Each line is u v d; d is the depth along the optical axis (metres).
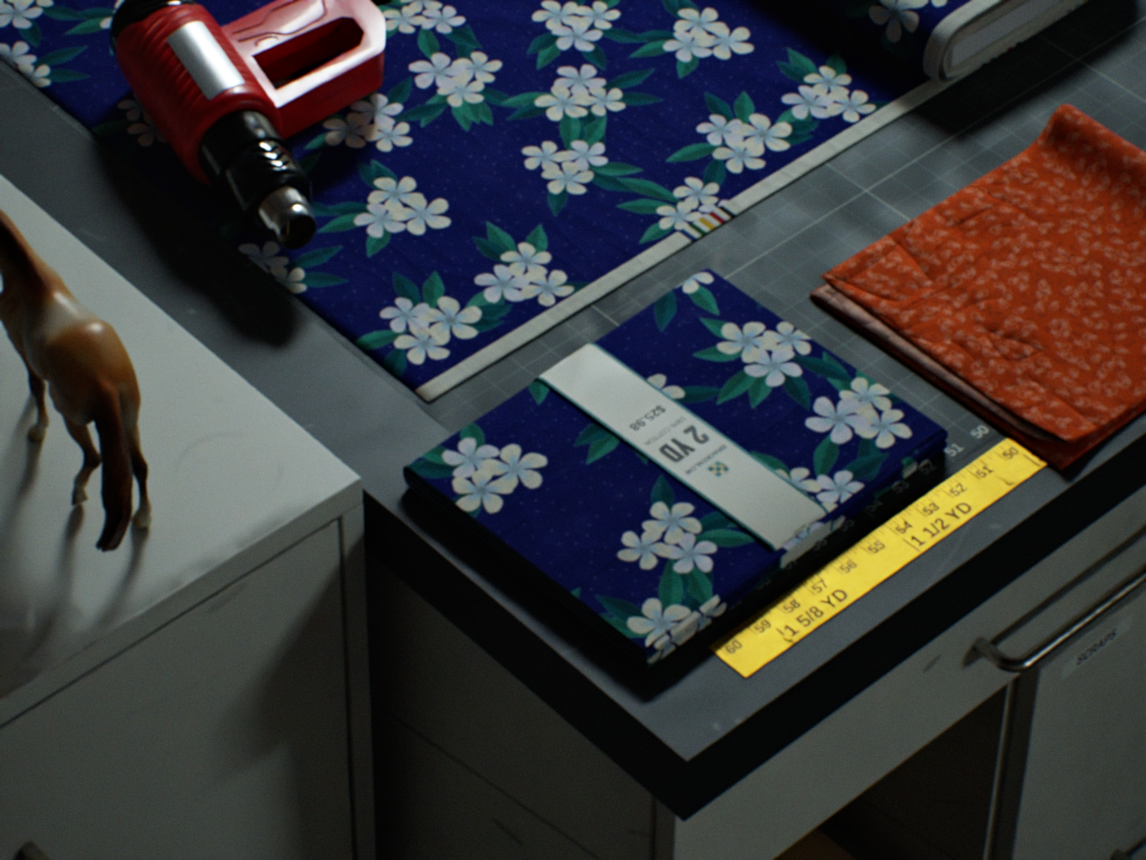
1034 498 2.138
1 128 2.403
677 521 2.092
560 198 2.351
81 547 2.052
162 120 2.339
